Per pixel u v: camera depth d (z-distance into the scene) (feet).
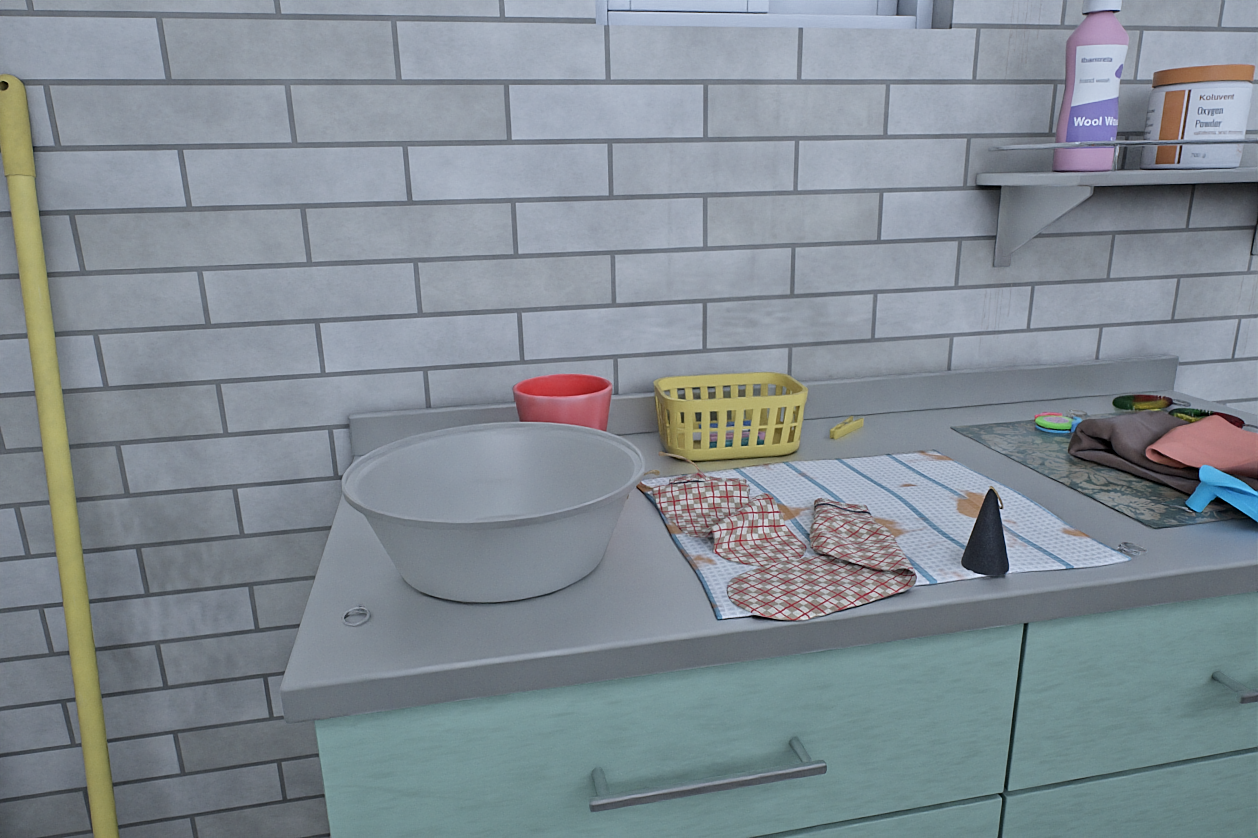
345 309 3.232
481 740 2.054
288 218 3.105
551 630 2.040
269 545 3.418
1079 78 3.214
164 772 3.589
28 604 3.288
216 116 2.969
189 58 2.905
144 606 3.382
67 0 2.790
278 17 2.926
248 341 3.192
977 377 3.818
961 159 3.577
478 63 3.095
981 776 2.419
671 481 2.952
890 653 2.235
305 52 2.972
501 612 2.129
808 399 3.675
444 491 2.641
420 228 3.208
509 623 2.076
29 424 3.114
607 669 1.989
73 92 2.863
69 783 3.517
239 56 2.934
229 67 2.937
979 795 2.437
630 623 2.064
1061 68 3.558
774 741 2.235
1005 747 2.407
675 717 2.150
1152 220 3.843
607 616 2.099
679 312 3.505
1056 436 3.395
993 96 3.530
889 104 3.449
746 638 2.044
